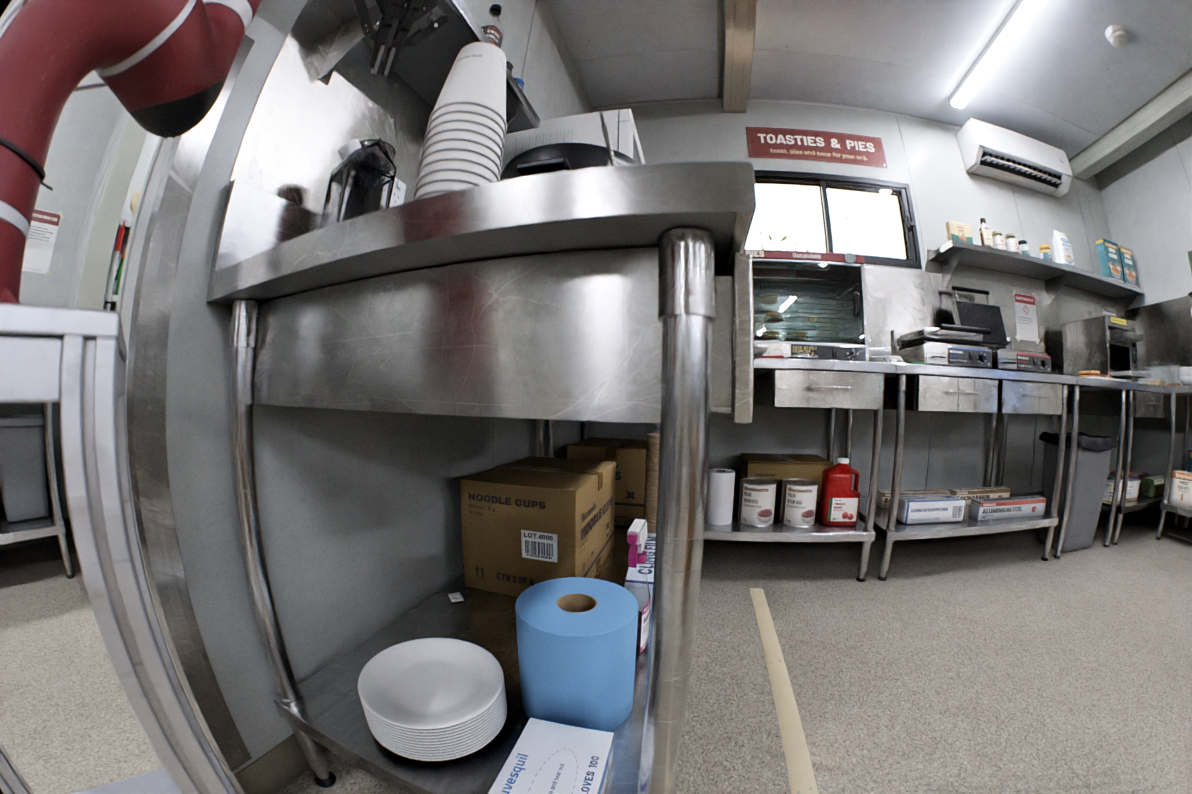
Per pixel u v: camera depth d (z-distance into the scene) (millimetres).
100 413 113
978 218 1782
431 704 449
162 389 329
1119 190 1203
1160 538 816
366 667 481
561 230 294
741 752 635
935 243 1870
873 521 1394
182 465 361
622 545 1369
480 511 968
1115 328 1177
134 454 286
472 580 978
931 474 1904
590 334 333
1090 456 1116
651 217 267
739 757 621
